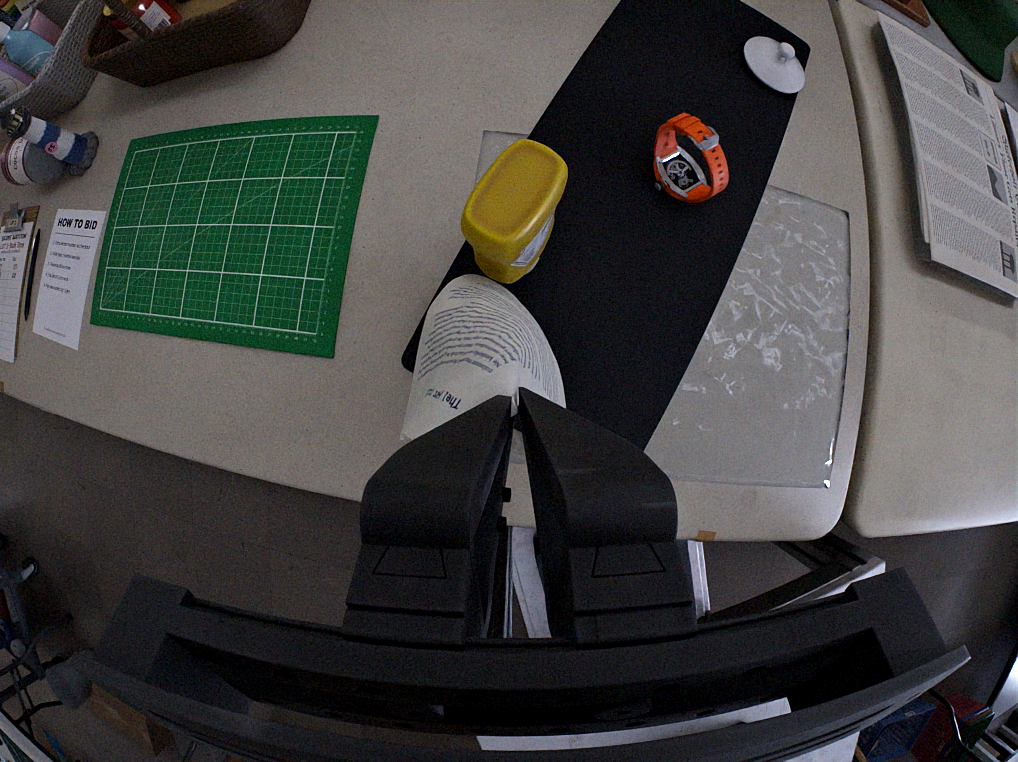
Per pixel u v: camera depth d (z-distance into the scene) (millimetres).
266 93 377
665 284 371
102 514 1141
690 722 348
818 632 52
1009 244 332
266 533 1131
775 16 368
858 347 372
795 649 50
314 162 373
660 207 370
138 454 1135
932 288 369
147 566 1140
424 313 374
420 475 77
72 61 317
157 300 377
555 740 350
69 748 1180
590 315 372
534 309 373
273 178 374
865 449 380
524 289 373
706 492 376
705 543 1115
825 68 368
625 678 51
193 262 376
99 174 381
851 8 365
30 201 383
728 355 374
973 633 1102
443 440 95
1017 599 1096
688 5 367
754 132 368
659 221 371
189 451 382
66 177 382
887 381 372
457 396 142
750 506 375
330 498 1127
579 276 372
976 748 1063
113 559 1143
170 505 1135
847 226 371
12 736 412
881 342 374
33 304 384
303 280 375
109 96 380
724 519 376
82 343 383
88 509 1143
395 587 64
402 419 378
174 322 377
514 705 55
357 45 375
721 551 1115
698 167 356
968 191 332
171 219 376
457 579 65
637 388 372
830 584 357
